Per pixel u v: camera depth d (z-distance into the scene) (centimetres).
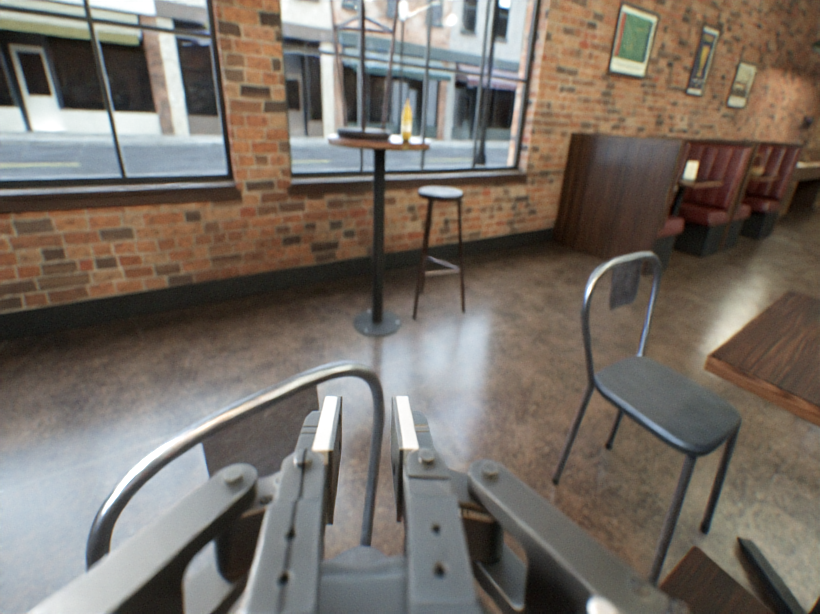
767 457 167.2
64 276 220.6
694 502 144.9
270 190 266.9
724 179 423.1
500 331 254.8
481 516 9.7
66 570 112.9
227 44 227.2
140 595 6.7
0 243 201.7
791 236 545.7
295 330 242.1
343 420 173.7
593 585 7.1
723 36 523.5
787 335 93.8
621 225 379.3
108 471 143.6
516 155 401.6
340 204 298.5
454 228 370.3
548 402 192.5
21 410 168.8
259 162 257.3
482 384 202.8
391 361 217.2
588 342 124.8
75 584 6.6
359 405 183.2
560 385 205.6
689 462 104.4
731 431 110.9
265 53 239.2
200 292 262.9
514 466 155.6
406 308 277.9
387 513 134.4
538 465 156.7
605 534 131.7
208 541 8.1
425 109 327.5
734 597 40.1
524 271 359.8
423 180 329.8
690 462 104.3
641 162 353.9
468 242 385.8
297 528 7.4
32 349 209.4
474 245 391.7
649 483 151.6
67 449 151.5
